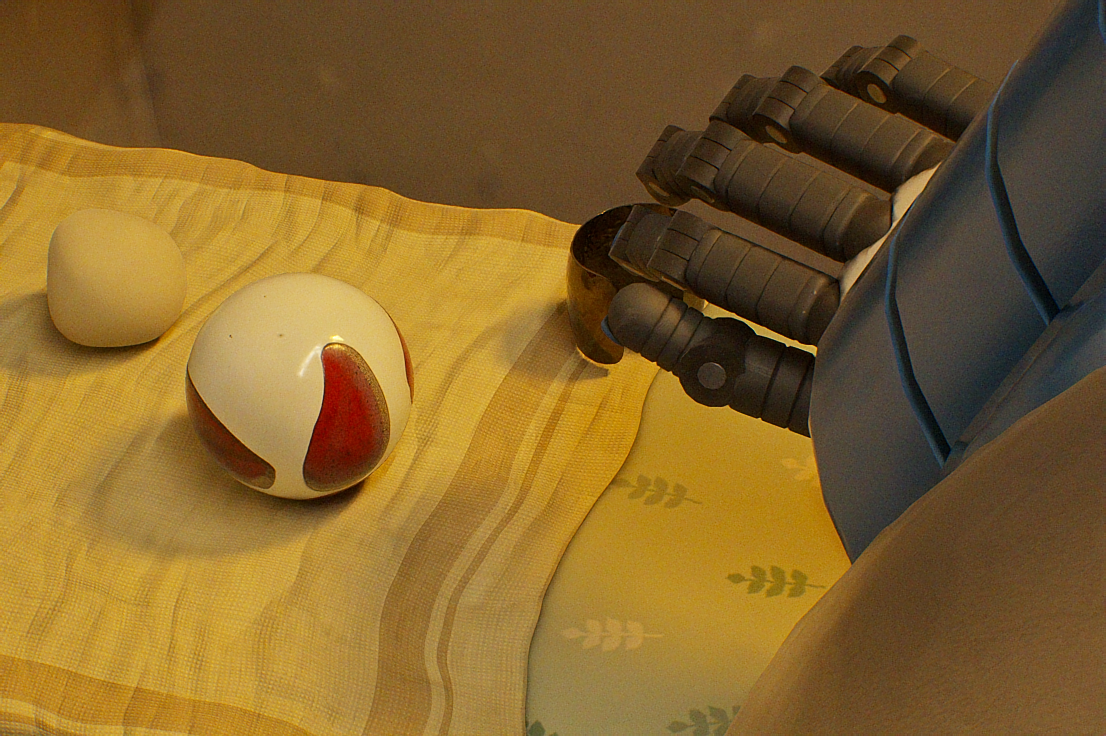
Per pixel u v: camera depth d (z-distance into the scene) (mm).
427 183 2229
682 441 1036
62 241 1080
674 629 957
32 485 1047
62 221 1092
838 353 323
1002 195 294
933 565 148
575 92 2097
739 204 843
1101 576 131
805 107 846
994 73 1931
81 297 1072
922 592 146
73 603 990
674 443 1036
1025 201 287
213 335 985
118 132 2278
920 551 152
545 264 1127
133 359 1103
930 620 141
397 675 948
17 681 961
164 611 985
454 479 1028
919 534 156
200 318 1121
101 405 1080
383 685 944
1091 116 278
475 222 1149
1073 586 132
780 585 970
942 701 133
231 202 1185
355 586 986
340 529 1011
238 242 1156
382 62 2156
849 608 157
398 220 1161
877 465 305
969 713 130
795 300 818
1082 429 149
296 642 966
